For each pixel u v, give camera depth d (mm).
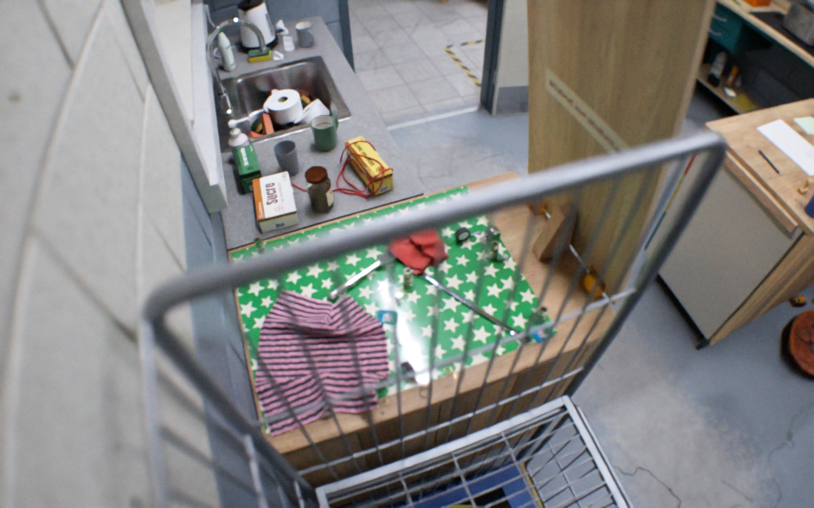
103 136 539
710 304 1858
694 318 1980
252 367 1089
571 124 993
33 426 254
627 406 1869
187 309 741
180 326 673
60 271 355
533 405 1378
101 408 357
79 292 382
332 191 1433
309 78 1985
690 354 1992
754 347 1980
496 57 2792
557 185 417
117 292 471
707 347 2006
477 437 993
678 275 2025
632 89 729
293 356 1101
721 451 1698
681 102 627
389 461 1306
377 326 1120
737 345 1997
